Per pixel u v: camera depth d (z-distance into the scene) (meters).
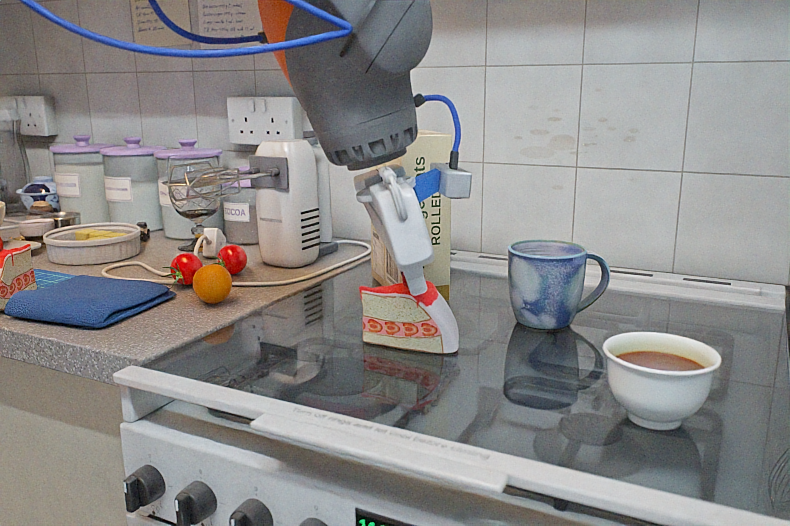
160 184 1.274
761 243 0.978
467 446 0.545
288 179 1.041
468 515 0.553
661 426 0.578
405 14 0.602
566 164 1.076
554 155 1.082
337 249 1.194
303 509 0.614
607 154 1.045
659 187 1.022
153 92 1.424
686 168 1.000
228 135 1.362
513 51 1.074
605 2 0.999
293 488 0.614
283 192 1.047
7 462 0.969
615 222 1.062
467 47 1.105
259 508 0.627
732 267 1.002
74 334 0.807
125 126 1.482
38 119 1.551
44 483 0.939
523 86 1.079
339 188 1.274
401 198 0.619
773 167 0.950
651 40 0.983
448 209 0.890
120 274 1.060
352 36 0.579
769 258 0.977
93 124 1.524
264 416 0.599
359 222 1.271
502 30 1.074
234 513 0.624
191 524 0.654
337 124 0.655
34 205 1.421
